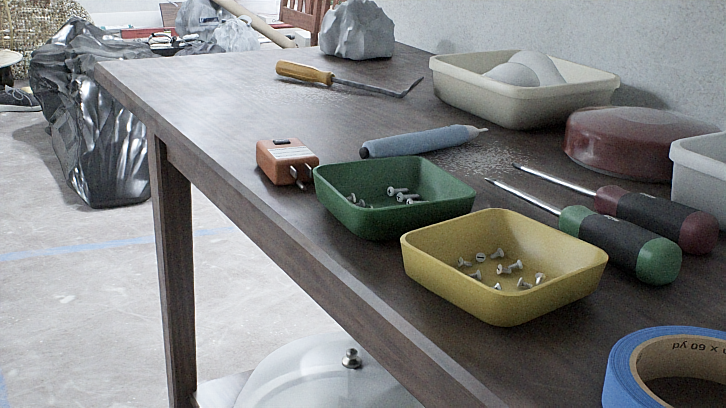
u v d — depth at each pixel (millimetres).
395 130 826
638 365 405
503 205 642
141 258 2227
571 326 468
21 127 3314
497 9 1100
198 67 1064
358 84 970
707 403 402
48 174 2815
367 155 719
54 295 2015
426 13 1246
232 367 1748
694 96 849
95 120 2696
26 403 1604
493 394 403
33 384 1663
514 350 441
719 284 526
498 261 539
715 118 831
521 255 541
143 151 2630
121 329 1876
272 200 634
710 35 821
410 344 457
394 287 505
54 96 3041
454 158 749
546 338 454
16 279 2086
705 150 654
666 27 866
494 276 518
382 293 497
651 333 417
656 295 508
